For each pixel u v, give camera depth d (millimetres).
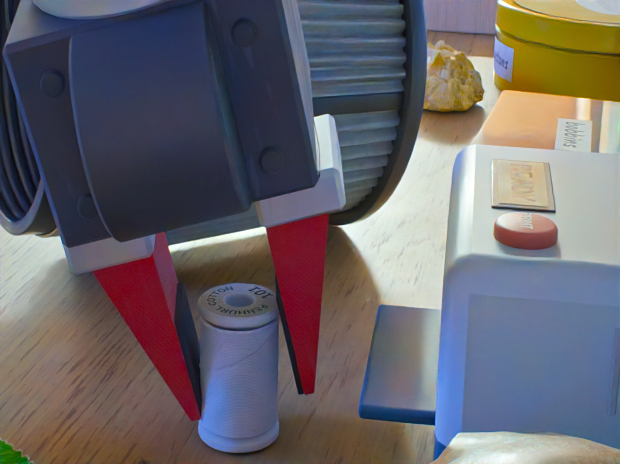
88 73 304
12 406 412
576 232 335
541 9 769
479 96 758
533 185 367
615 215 348
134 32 307
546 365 319
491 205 352
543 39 750
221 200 312
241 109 322
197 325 472
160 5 310
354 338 465
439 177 636
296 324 378
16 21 324
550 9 770
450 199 378
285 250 365
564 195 362
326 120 372
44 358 444
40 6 323
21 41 313
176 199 310
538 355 318
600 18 749
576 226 340
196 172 305
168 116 300
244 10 310
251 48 315
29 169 530
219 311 379
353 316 482
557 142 571
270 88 320
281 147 328
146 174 305
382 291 505
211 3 309
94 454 386
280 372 439
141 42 305
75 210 334
